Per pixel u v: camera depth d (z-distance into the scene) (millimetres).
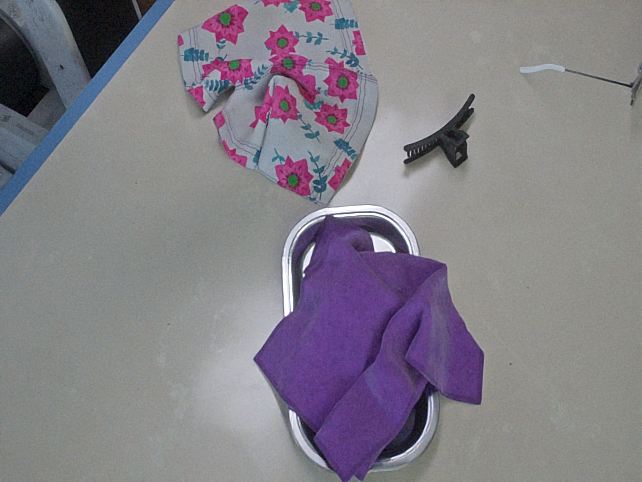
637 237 990
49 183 1020
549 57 1107
